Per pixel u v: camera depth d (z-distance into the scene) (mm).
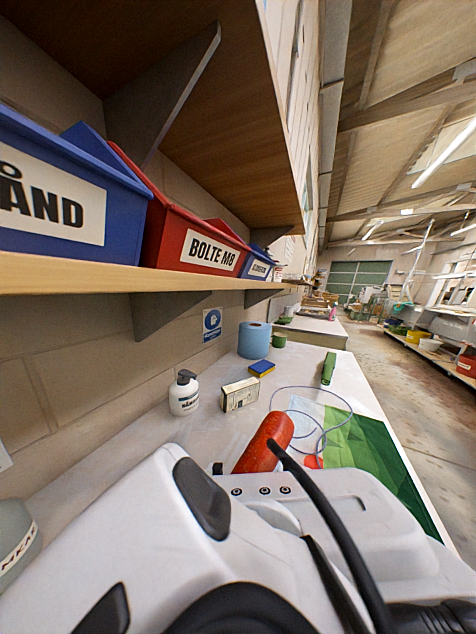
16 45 176
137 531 51
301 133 1240
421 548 78
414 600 66
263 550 53
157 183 341
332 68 1338
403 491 274
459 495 819
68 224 81
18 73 180
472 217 5735
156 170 334
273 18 601
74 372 278
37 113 196
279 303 1689
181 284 137
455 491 835
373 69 1580
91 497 248
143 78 207
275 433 178
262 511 90
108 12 160
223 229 255
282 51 713
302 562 55
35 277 66
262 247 776
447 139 2610
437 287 6821
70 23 169
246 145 306
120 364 347
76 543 52
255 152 322
